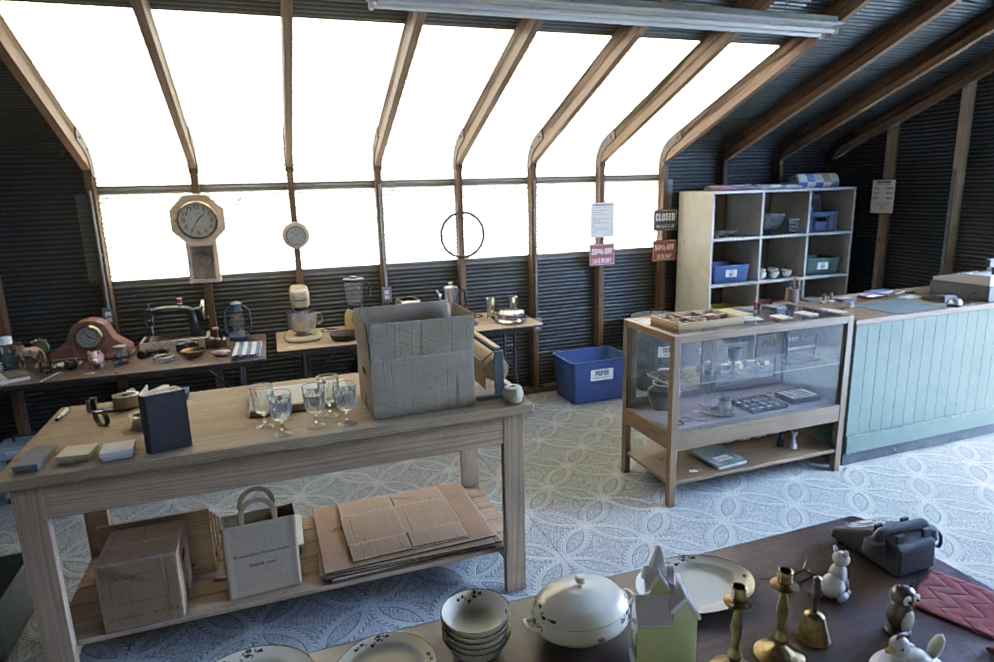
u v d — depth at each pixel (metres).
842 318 3.589
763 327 3.410
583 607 1.352
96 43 3.098
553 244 5.282
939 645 1.215
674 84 4.163
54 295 4.158
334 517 2.944
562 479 3.799
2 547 3.219
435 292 5.023
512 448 2.615
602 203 5.249
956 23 4.159
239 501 2.468
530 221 5.102
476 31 3.463
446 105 4.193
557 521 3.326
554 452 4.186
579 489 3.668
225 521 2.463
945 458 3.942
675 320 3.479
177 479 2.195
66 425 2.456
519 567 2.741
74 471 2.046
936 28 4.177
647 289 5.676
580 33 3.630
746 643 1.372
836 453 3.783
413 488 3.735
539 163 5.090
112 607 2.252
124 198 4.183
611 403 5.092
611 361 5.095
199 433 2.336
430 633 1.429
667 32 3.748
